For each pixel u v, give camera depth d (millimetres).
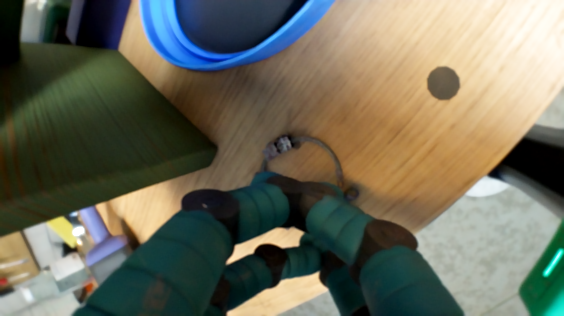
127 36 222
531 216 615
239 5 140
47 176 75
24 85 102
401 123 111
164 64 194
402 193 116
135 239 297
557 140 316
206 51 160
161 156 131
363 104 119
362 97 119
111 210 328
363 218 67
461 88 92
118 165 106
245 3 138
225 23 149
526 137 447
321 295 1202
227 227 57
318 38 124
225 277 77
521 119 78
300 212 82
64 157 88
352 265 63
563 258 126
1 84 89
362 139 123
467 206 768
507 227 677
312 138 135
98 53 198
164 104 185
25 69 113
